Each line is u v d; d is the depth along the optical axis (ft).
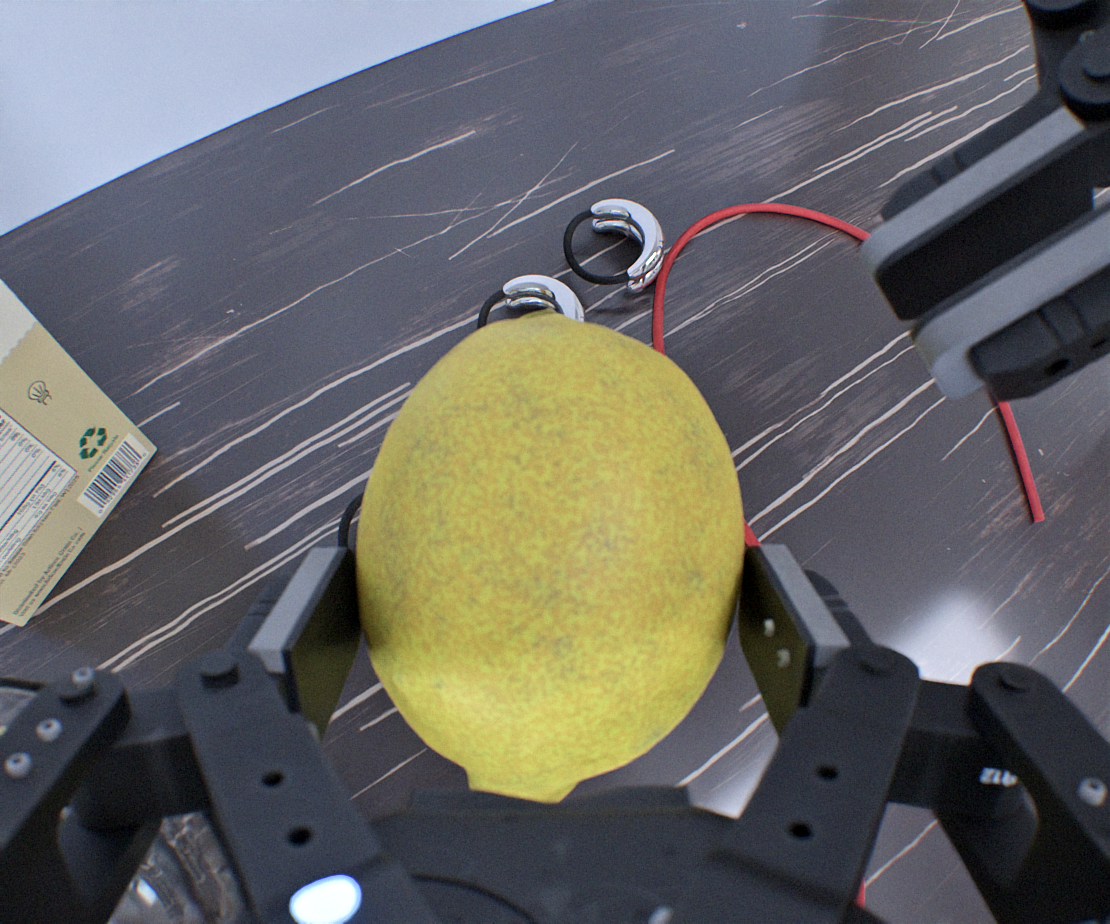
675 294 1.314
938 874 0.934
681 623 0.390
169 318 1.222
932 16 1.795
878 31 1.734
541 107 1.500
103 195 1.332
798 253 1.379
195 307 1.235
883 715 0.287
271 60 1.365
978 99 1.653
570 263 1.274
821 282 1.353
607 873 0.221
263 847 0.204
